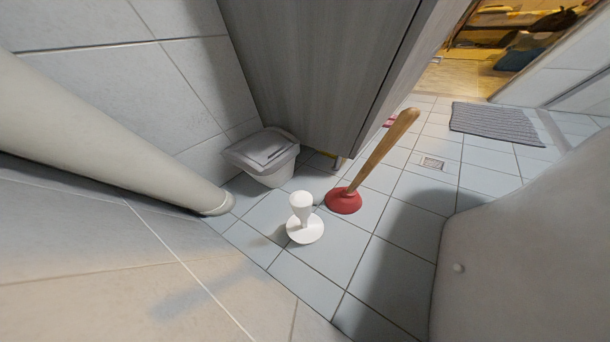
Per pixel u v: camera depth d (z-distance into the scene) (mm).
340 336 280
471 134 771
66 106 162
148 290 138
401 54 215
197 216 503
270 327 189
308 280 366
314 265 388
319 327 265
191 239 301
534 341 168
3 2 160
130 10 221
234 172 609
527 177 563
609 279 137
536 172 579
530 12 2121
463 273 297
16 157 216
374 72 249
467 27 2460
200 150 436
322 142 477
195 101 354
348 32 224
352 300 337
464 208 484
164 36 260
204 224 462
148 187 270
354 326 308
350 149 437
